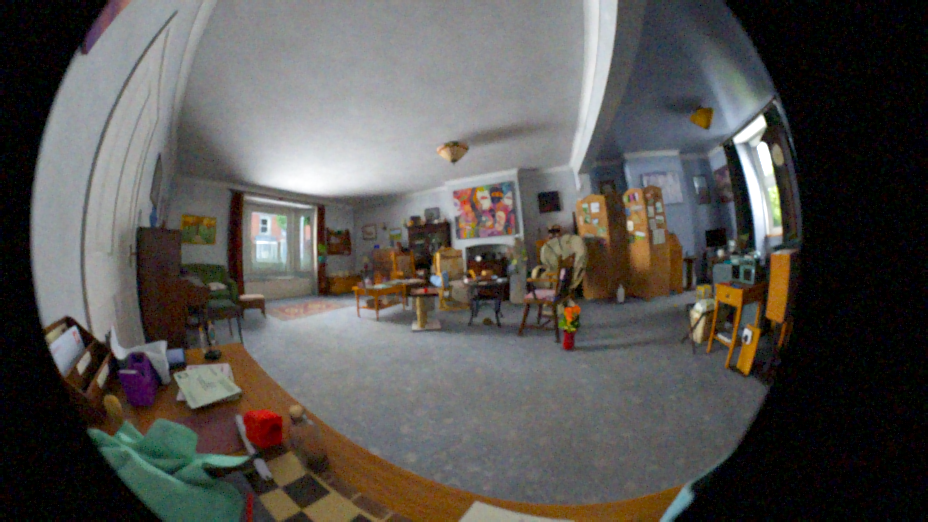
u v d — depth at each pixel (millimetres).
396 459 699
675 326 1164
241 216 3807
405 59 1468
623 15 480
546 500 320
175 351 304
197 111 1416
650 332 1319
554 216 3847
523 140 2861
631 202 2504
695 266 2041
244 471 108
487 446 741
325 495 114
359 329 2777
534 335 2124
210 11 518
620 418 590
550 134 2609
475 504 107
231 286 2959
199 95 1225
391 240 5599
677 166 2158
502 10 935
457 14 1017
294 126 2240
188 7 298
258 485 96
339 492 123
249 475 105
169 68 558
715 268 800
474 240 4416
